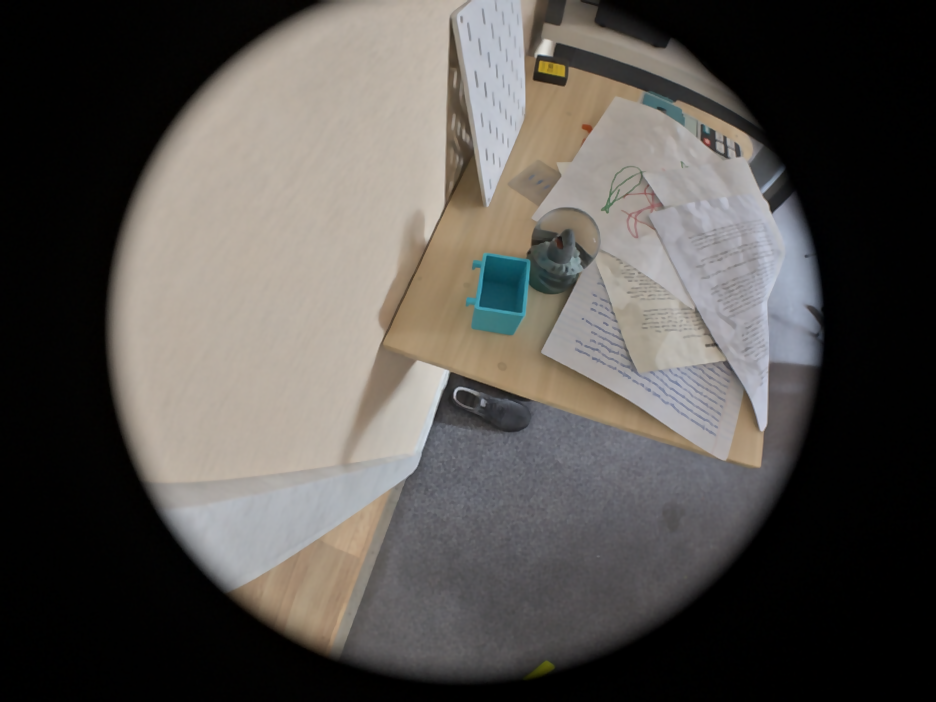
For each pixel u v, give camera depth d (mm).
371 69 143
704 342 319
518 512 998
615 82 502
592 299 319
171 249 82
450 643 839
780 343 1273
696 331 323
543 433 1096
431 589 901
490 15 244
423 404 805
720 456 278
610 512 1006
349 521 963
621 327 306
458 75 259
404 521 973
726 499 1023
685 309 330
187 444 108
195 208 85
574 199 378
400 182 229
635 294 321
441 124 266
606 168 395
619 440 1096
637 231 354
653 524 992
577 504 1013
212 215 93
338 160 148
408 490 1009
